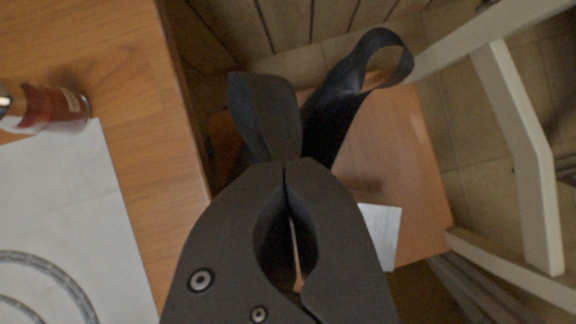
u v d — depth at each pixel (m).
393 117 0.550
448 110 0.984
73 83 0.288
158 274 0.297
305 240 0.129
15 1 0.286
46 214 0.298
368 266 0.085
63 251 0.300
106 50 0.284
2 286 0.306
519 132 0.352
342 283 0.082
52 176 0.295
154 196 0.292
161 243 0.295
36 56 0.288
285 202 0.134
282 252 0.139
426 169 0.554
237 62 0.979
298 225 0.132
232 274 0.088
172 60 0.285
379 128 0.553
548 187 0.342
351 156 0.559
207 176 0.296
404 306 1.038
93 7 0.282
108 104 0.288
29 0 0.285
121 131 0.289
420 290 1.031
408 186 0.558
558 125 0.969
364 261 0.087
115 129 0.289
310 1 0.683
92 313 0.299
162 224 0.293
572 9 0.942
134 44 0.282
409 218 0.562
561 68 0.956
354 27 0.940
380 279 0.082
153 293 0.299
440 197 0.556
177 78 0.286
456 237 0.518
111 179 0.292
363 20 0.899
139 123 0.287
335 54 0.991
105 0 0.281
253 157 0.489
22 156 0.295
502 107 0.361
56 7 0.284
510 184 0.990
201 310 0.080
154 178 0.290
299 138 0.198
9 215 0.301
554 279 0.345
